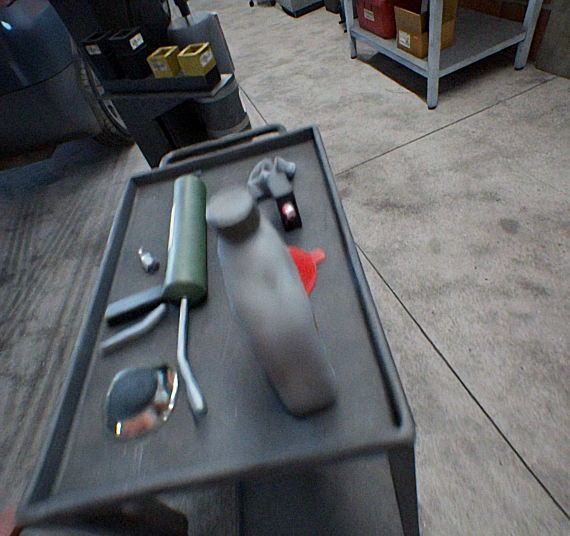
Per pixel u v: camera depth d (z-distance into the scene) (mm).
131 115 1335
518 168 1762
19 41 1983
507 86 2193
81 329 555
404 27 2234
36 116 2147
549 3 2074
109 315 569
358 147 2171
